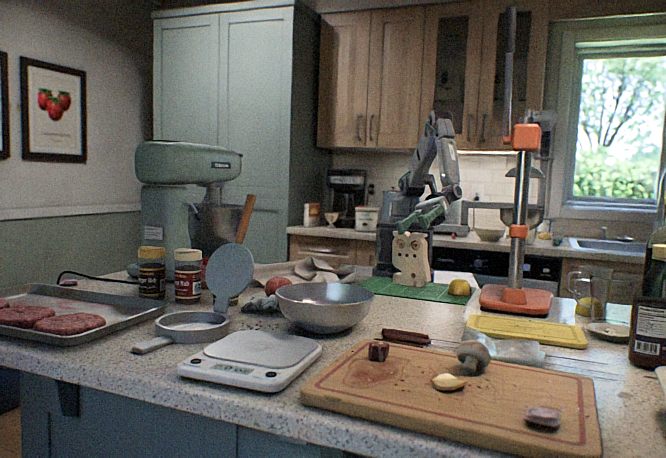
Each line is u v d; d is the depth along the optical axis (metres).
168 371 0.776
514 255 1.179
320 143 3.094
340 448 0.630
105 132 3.487
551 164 2.930
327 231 2.778
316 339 0.951
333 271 1.501
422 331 1.024
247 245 3.022
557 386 0.721
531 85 2.631
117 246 3.658
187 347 0.884
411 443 0.596
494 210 3.057
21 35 2.891
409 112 2.877
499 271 2.483
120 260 3.694
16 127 2.903
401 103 2.894
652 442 0.615
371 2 2.892
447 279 1.984
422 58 2.829
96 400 1.135
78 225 3.338
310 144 3.100
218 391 0.713
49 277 3.168
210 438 1.016
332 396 0.663
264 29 2.866
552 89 2.897
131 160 3.723
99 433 1.140
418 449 0.592
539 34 2.597
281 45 2.835
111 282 1.357
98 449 1.145
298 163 2.970
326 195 3.384
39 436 1.203
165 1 3.828
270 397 0.700
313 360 0.815
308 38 2.972
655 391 0.767
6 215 2.874
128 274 1.465
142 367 0.788
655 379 0.815
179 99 3.119
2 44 2.796
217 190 3.061
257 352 0.805
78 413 1.160
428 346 0.935
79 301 1.152
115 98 3.545
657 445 0.608
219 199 3.020
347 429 0.625
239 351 0.806
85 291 1.166
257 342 0.852
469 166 3.091
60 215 3.196
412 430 0.621
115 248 3.643
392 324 1.065
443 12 2.764
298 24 2.845
